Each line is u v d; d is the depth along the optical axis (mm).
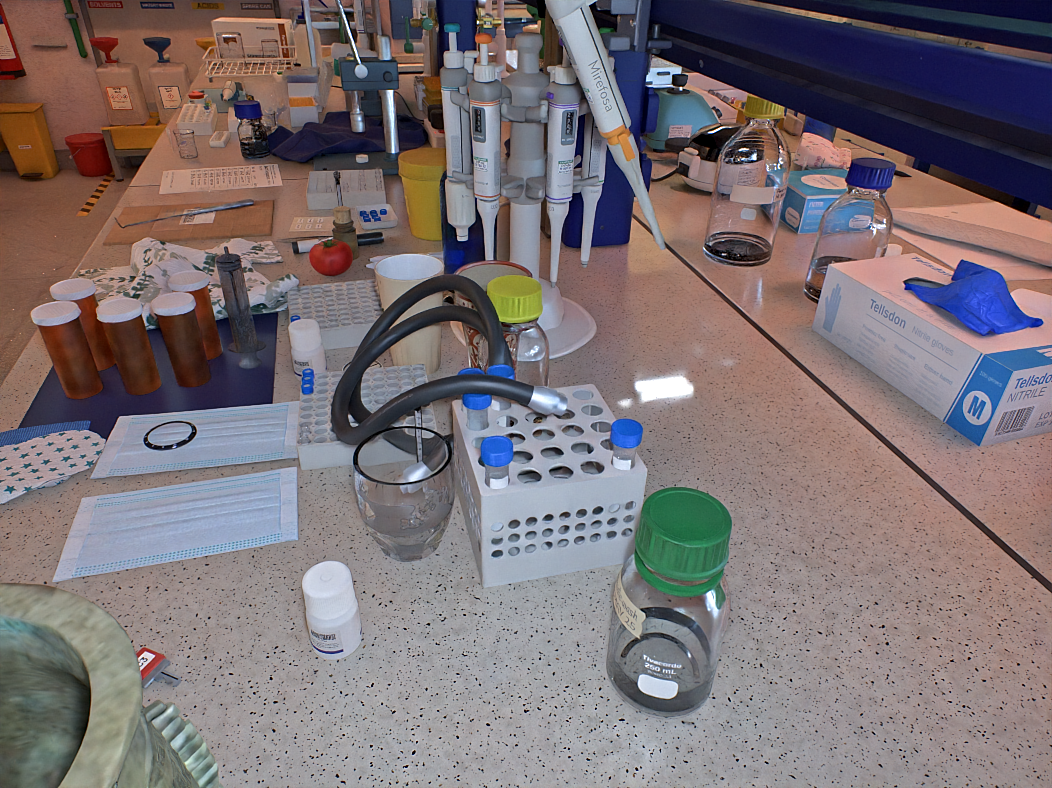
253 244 1109
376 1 1754
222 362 823
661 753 447
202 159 1503
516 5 3822
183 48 4268
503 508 516
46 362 820
